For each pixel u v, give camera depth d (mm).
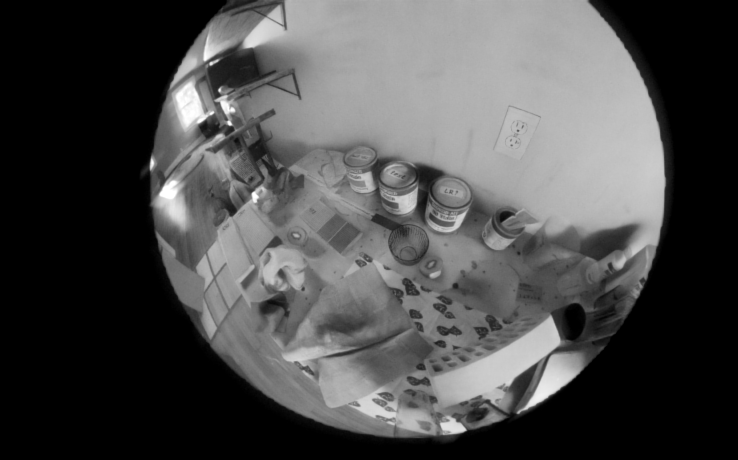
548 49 173
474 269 361
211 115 2599
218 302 599
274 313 224
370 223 454
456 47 258
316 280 332
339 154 660
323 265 361
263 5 227
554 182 323
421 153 492
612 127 169
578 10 80
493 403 116
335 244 385
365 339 227
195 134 2560
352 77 421
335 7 274
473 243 411
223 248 322
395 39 297
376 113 473
